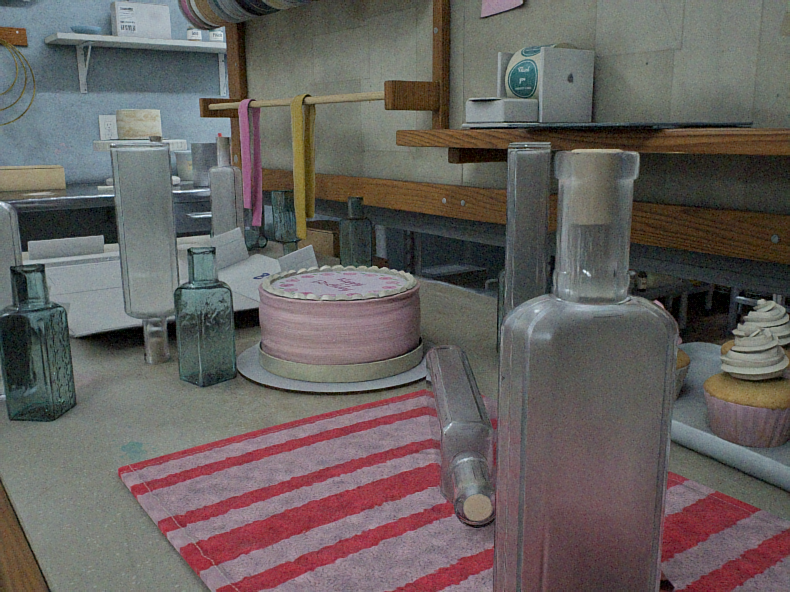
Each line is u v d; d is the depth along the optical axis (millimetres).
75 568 388
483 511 384
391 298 661
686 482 467
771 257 680
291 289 695
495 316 898
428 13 1043
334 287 702
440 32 1002
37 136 2767
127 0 2868
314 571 376
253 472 485
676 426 528
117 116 2630
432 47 1045
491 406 597
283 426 560
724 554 389
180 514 433
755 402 505
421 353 714
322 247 1514
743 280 746
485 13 947
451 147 807
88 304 961
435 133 822
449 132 802
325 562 384
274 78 1433
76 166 2864
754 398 506
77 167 2867
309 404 616
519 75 800
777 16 661
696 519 423
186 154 2935
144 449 531
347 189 1248
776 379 527
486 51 960
